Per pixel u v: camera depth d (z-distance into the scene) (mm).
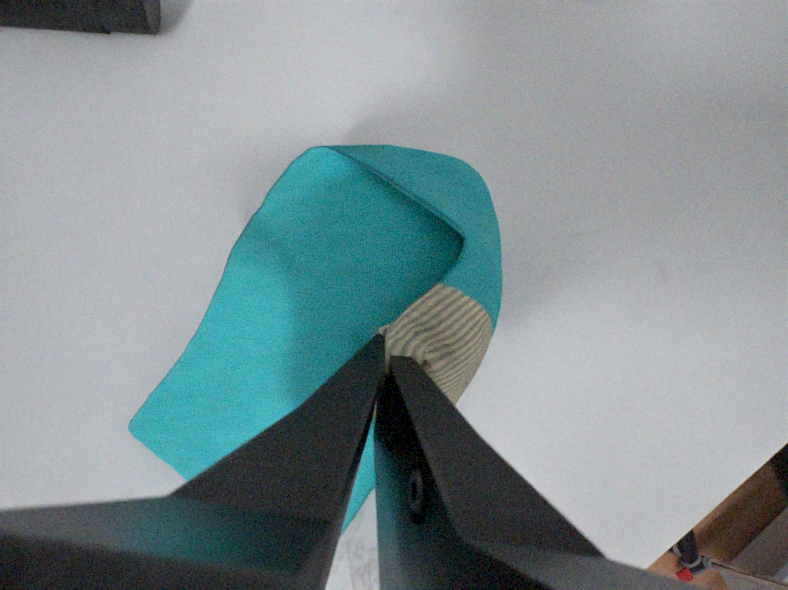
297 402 115
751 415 184
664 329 187
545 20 225
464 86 204
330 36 198
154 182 165
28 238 151
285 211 120
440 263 109
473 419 162
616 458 168
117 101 171
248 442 55
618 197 202
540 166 199
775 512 1114
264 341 121
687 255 200
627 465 168
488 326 103
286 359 116
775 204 219
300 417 62
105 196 160
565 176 200
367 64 197
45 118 164
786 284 207
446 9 215
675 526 165
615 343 181
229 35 189
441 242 111
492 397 166
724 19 253
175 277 157
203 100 178
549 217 192
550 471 162
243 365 127
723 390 185
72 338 145
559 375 173
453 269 95
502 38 216
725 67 241
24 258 149
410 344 92
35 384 140
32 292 147
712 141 223
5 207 153
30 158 159
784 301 204
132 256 156
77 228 155
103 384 143
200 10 189
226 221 166
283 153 178
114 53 177
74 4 160
